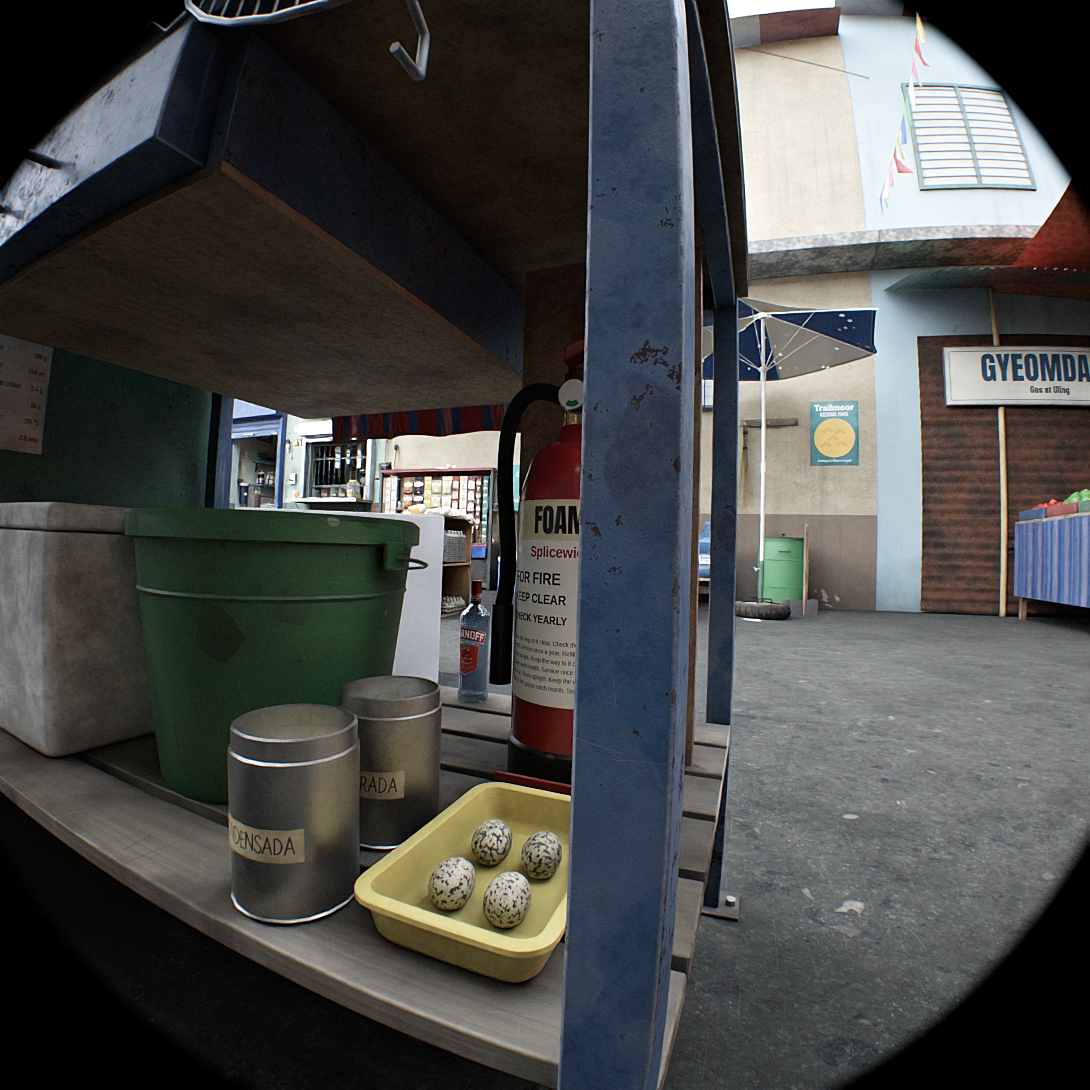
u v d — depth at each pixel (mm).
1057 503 3507
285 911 262
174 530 366
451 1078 392
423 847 311
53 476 772
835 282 4657
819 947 558
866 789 987
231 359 602
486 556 5446
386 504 5936
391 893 278
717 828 642
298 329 515
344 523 404
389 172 418
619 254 160
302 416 888
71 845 319
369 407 819
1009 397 4039
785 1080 377
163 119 256
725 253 542
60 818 329
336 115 357
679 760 159
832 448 4625
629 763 152
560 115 401
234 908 271
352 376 665
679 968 256
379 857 338
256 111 294
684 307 154
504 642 482
